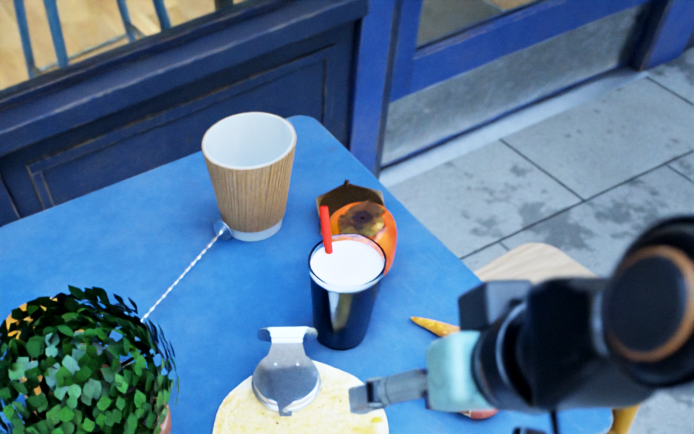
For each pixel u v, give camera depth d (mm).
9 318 565
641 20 1939
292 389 615
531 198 1799
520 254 1093
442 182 1876
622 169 1821
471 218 1783
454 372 270
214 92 1445
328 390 630
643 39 1988
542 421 587
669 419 1387
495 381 249
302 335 625
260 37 1354
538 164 1871
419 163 1928
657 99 1975
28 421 434
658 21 1917
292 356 633
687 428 1371
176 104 1432
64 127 1309
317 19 1382
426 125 1871
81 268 766
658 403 1411
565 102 2007
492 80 1854
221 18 1363
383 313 677
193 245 766
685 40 2030
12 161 1360
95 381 422
